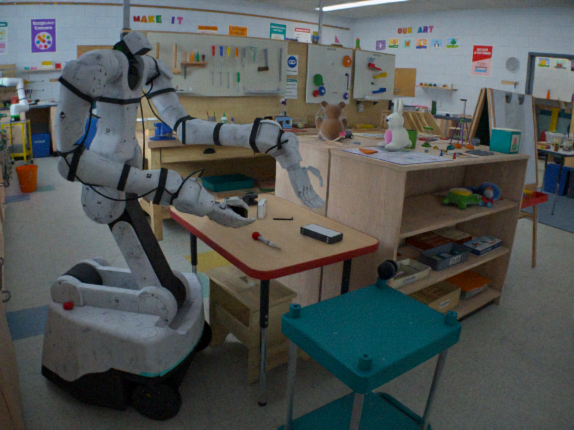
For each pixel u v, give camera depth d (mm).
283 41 4000
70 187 4646
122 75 1250
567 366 1754
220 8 8116
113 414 1454
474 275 2400
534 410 1493
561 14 5987
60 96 1112
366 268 1751
